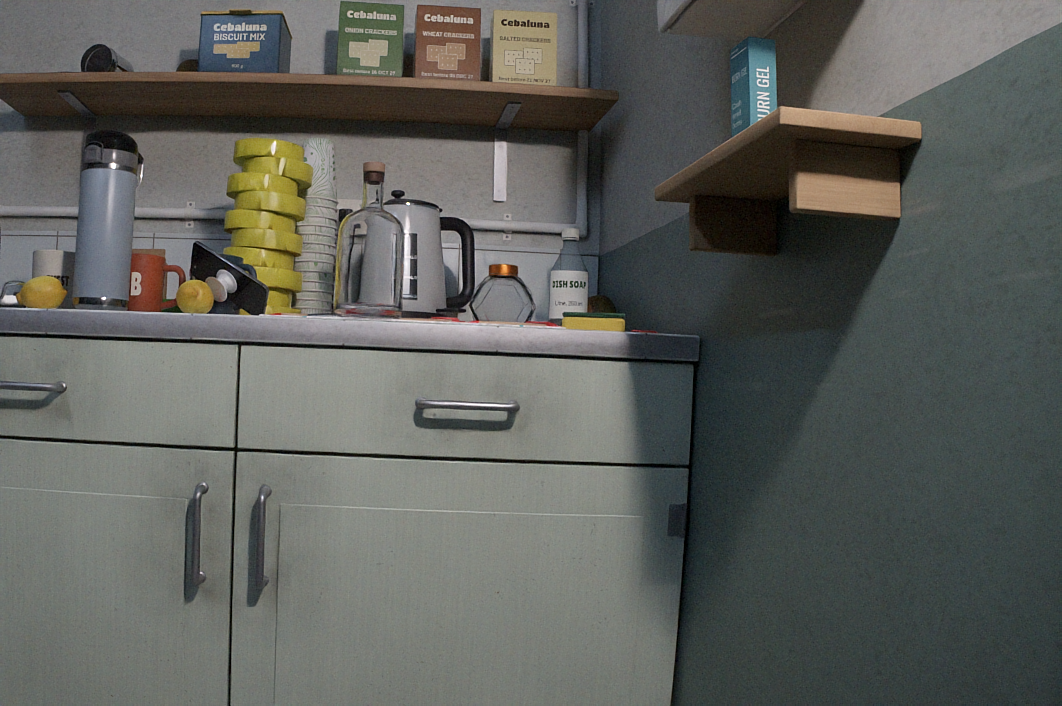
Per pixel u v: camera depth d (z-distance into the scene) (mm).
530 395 1145
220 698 1146
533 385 1145
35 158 1708
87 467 1147
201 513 1146
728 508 1023
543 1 1704
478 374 1145
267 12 1512
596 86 1703
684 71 1216
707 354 1117
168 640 1142
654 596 1143
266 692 1145
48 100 1597
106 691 1142
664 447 1143
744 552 968
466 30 1563
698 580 1104
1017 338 534
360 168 1705
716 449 1072
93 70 1589
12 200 1708
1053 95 500
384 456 1165
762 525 926
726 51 1057
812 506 815
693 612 1112
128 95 1568
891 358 689
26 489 1144
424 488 1145
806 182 674
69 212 1686
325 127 1705
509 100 1526
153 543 1142
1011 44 537
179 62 1707
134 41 1708
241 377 1146
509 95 1498
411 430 1145
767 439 926
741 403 1002
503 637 1140
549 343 1135
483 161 1704
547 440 1144
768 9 862
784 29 890
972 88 580
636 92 1458
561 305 1505
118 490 1147
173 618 1142
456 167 1704
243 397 1146
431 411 1145
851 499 742
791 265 881
